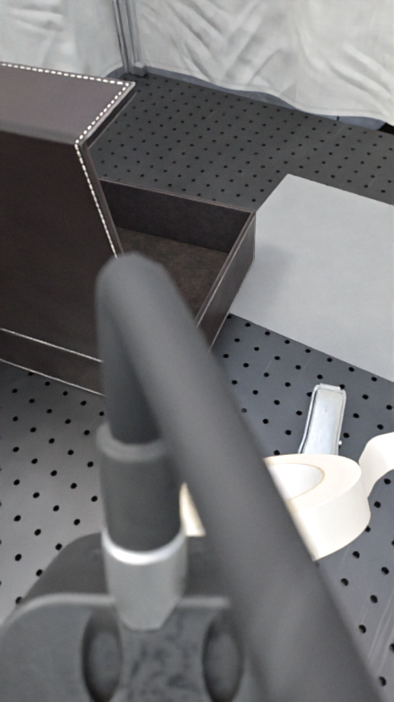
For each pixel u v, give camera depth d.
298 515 0.195
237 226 0.624
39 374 0.575
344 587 0.431
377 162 0.772
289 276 0.643
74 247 0.325
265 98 1.270
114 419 0.057
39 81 0.282
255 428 0.522
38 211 0.307
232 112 0.875
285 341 0.587
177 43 0.923
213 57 0.898
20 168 0.278
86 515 0.478
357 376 0.552
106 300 0.050
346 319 0.598
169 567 0.065
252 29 0.835
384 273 0.638
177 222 0.658
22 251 0.355
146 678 0.068
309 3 0.743
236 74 0.898
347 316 0.601
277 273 0.647
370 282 0.630
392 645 0.412
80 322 0.419
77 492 0.492
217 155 0.804
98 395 0.555
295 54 0.813
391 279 0.631
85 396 0.555
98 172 0.794
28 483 0.500
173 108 0.893
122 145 0.838
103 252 0.317
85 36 0.892
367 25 0.741
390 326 0.589
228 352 0.580
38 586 0.074
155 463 0.058
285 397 0.541
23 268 0.376
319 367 0.561
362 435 0.511
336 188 0.741
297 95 0.856
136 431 0.057
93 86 0.276
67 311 0.410
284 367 0.564
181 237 0.676
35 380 0.571
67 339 0.460
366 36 0.752
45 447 0.522
